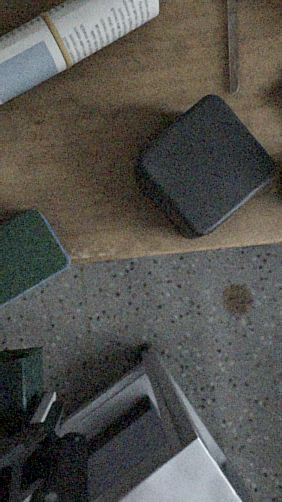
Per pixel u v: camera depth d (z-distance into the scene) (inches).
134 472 23.81
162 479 22.32
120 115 17.87
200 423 43.40
